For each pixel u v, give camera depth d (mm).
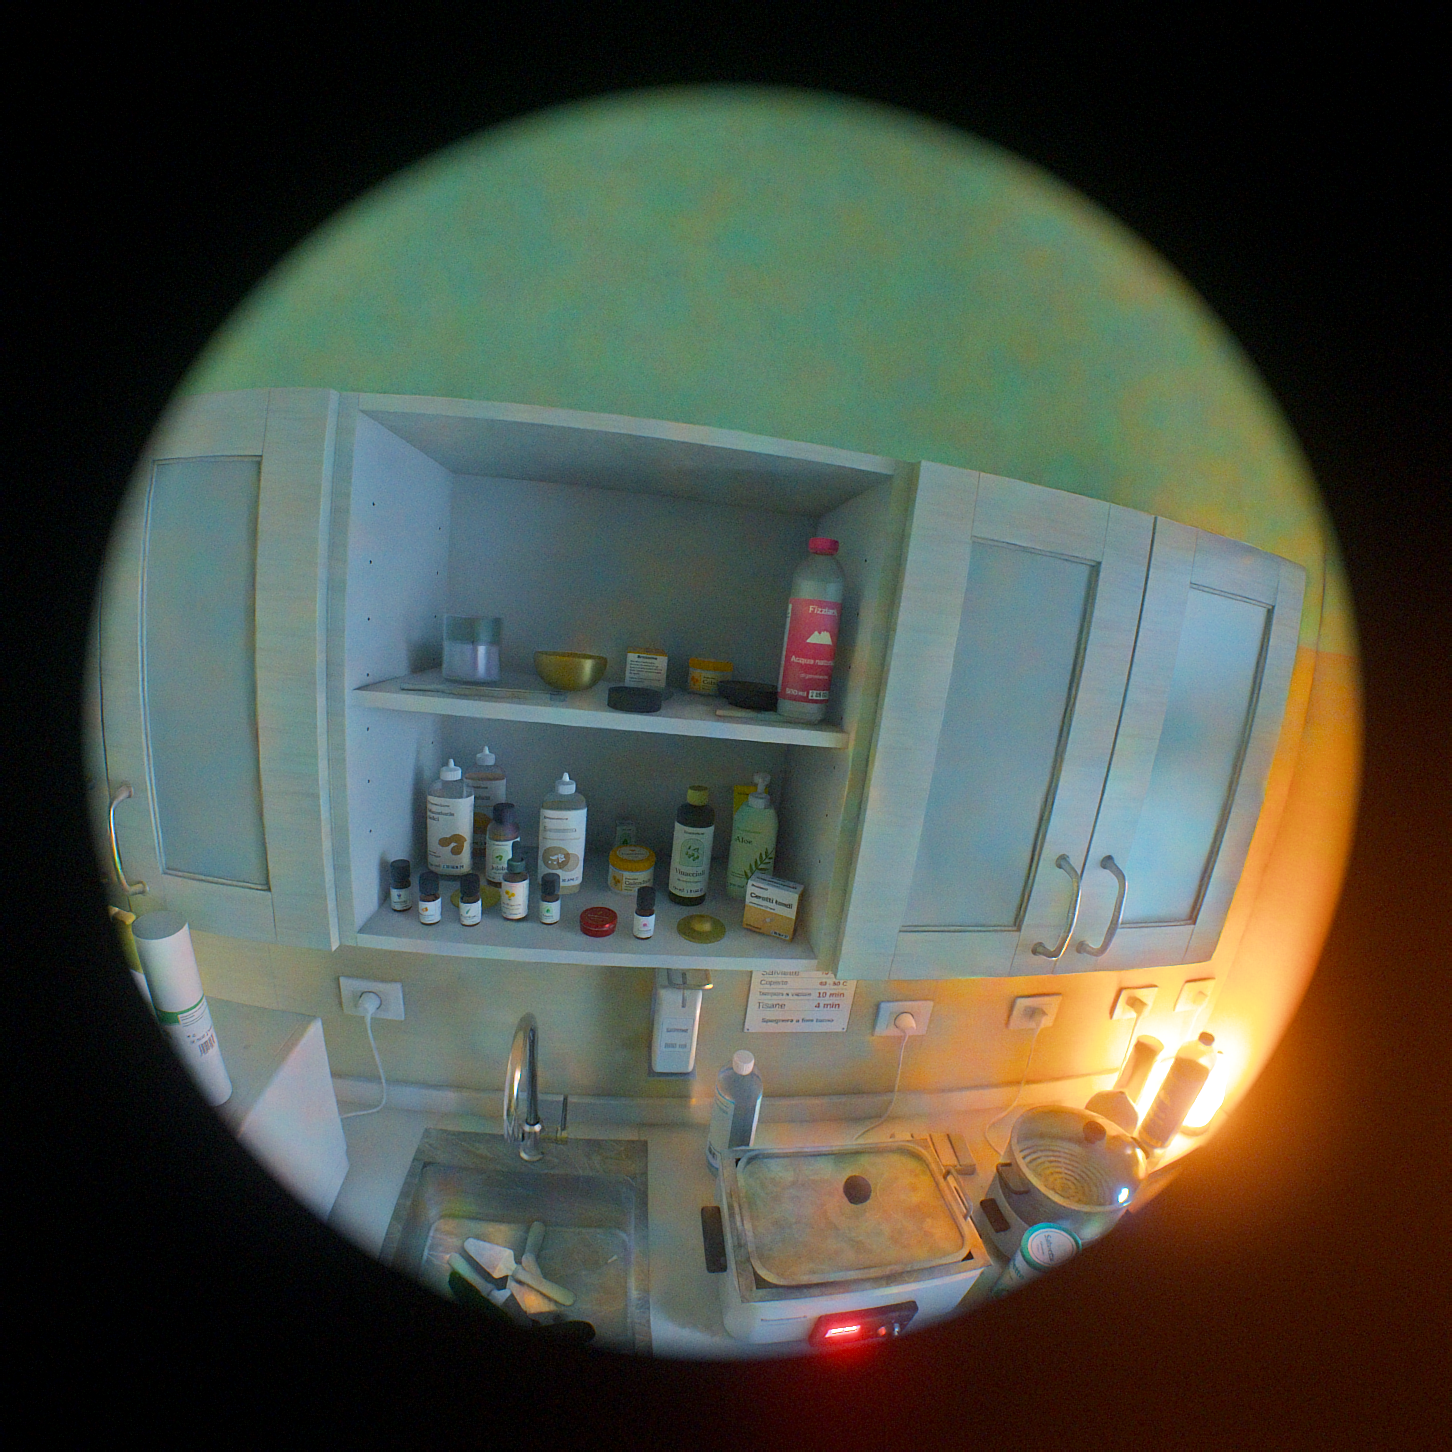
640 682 768
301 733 549
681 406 838
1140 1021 1202
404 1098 994
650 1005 1030
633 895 801
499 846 758
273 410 484
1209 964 1199
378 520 594
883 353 854
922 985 1093
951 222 819
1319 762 1049
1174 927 735
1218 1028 1206
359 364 767
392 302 754
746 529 863
